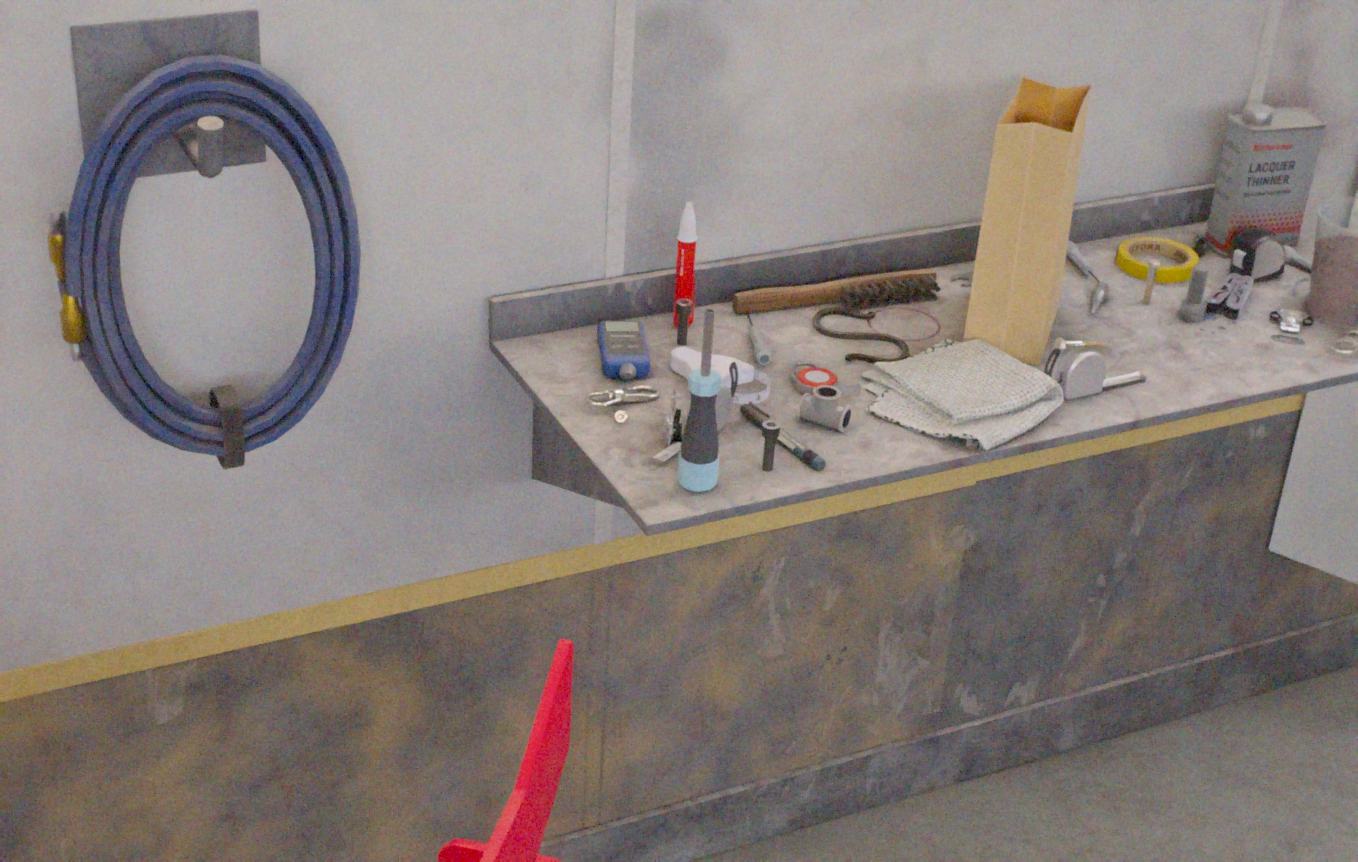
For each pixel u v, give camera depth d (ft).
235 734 7.736
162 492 7.086
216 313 6.839
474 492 7.700
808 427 6.867
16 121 6.212
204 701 7.593
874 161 7.786
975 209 8.137
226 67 6.073
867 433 6.854
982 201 8.132
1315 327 7.777
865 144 7.726
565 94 7.031
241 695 7.658
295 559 7.480
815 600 8.805
